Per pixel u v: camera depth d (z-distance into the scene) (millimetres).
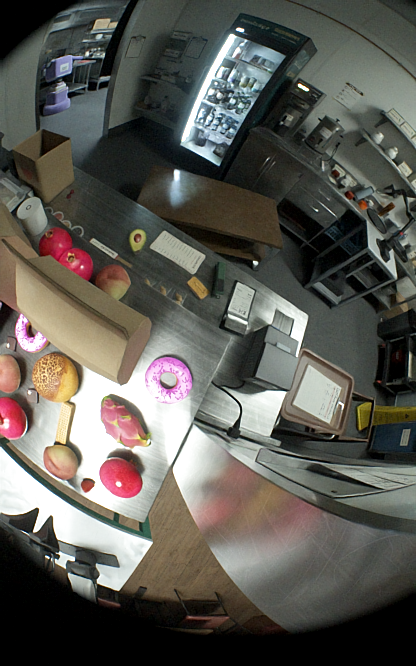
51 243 329
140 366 418
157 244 774
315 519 84
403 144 1415
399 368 2453
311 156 1855
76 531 151
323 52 939
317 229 2345
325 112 1537
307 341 2056
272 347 681
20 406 216
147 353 436
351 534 57
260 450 255
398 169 1481
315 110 1559
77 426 295
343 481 204
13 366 229
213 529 136
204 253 861
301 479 183
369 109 1298
